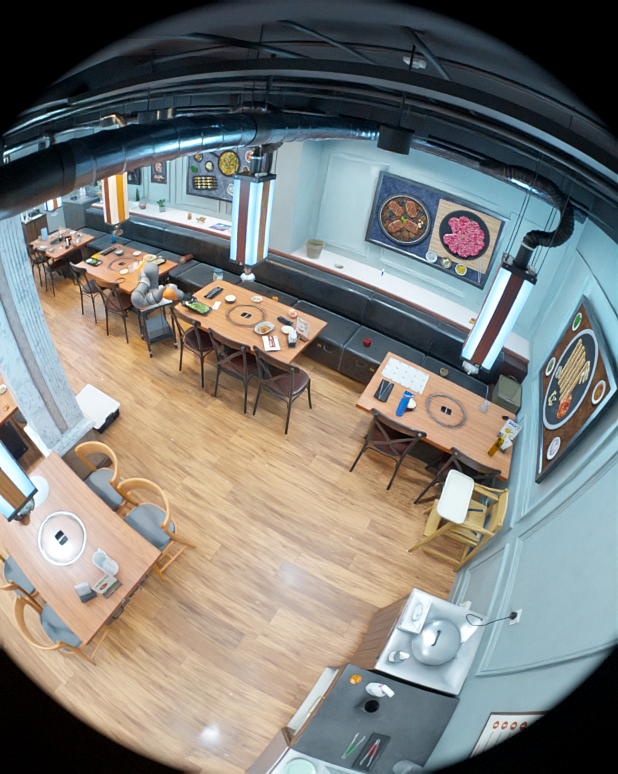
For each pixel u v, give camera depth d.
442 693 1.418
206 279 4.546
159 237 4.999
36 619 1.788
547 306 3.528
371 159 3.559
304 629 2.284
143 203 5.651
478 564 2.360
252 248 2.904
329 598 2.489
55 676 1.495
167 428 3.404
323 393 4.024
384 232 4.040
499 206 3.146
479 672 1.327
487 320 2.250
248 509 2.955
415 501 3.165
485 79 1.069
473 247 3.582
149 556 1.851
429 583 2.632
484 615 1.774
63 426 2.346
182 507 2.861
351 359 3.985
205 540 2.692
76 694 1.454
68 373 3.684
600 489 1.298
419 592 1.784
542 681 0.838
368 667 1.602
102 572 1.699
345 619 2.373
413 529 2.997
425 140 2.444
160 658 1.914
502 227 3.245
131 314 4.598
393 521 3.038
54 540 1.741
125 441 3.210
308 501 3.090
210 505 2.923
